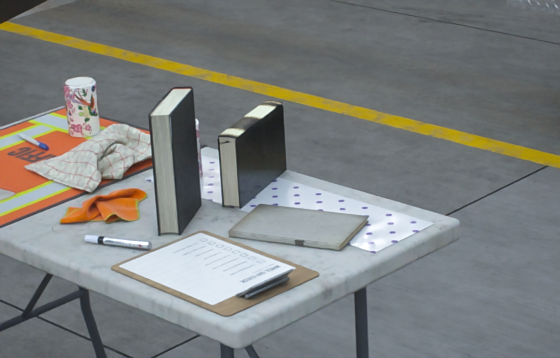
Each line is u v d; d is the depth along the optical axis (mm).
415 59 6654
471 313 4419
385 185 5347
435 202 5186
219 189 3312
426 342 4271
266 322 2759
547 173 5373
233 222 3147
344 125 5929
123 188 3349
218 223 3146
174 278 2905
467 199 5195
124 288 2903
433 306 4473
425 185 5329
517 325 4335
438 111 6023
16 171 3470
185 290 2855
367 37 6991
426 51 6752
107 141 3408
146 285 2892
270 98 6269
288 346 4292
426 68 6530
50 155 3554
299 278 2879
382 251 2980
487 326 4340
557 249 4789
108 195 3236
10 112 6278
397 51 6773
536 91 6186
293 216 3122
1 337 4426
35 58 6960
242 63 6724
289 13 7425
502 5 7375
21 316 3724
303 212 3137
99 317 4516
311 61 6701
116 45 7079
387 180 5389
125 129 3485
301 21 7286
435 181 5358
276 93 6322
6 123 6155
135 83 6543
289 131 5898
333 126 5925
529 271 4654
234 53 6867
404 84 6349
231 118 6069
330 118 6011
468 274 4658
